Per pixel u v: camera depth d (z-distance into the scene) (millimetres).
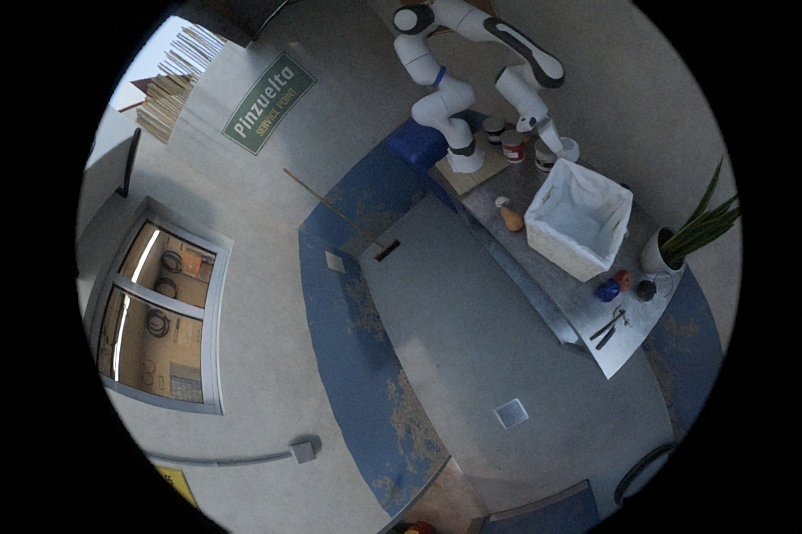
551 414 771
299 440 474
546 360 971
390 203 1935
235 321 642
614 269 387
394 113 1273
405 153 1124
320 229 1760
